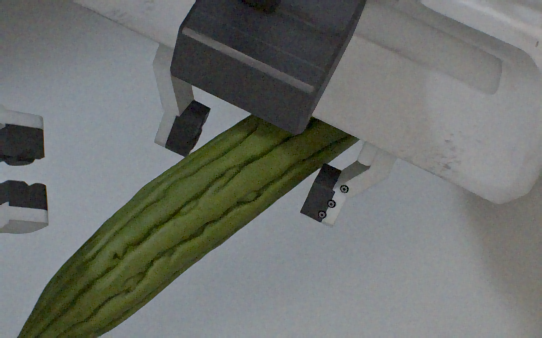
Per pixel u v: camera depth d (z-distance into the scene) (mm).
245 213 534
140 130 815
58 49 831
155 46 832
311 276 787
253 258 790
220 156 536
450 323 779
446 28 483
